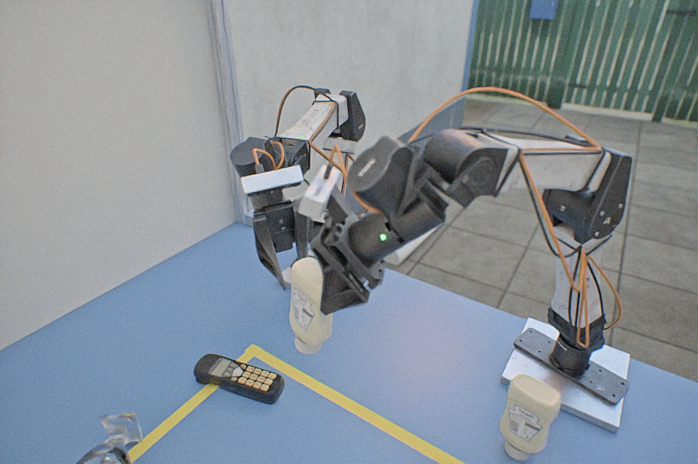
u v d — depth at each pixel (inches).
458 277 95.34
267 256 27.87
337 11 89.43
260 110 77.91
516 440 27.03
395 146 17.48
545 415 24.93
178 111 43.57
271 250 26.84
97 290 41.70
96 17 34.99
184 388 32.63
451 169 18.68
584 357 31.60
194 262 46.90
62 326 38.39
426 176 18.25
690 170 147.07
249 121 76.30
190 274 45.02
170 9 39.93
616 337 79.57
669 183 137.97
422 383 33.01
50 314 38.59
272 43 76.04
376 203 18.19
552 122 194.71
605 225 23.86
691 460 27.77
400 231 19.62
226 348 36.12
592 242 24.97
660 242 107.68
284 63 80.01
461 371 34.01
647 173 144.89
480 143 18.78
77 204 37.87
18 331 36.75
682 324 82.50
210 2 42.46
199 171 47.83
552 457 27.95
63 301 39.24
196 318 39.27
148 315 39.62
